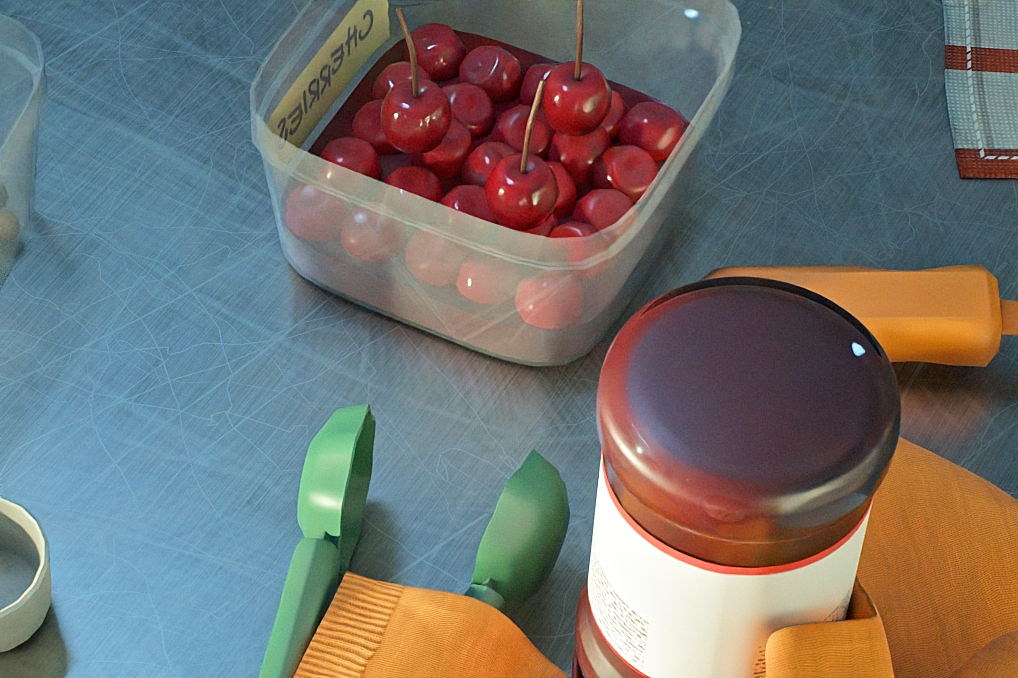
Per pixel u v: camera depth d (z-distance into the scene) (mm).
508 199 770
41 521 751
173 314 799
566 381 785
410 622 695
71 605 733
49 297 803
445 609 696
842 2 887
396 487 760
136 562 743
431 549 746
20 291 804
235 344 792
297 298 804
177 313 800
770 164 840
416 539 748
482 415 776
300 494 721
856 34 878
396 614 697
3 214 808
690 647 645
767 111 855
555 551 717
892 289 778
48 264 811
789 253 817
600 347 793
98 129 847
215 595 736
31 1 884
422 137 790
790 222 825
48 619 730
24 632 717
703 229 823
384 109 793
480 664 690
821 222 825
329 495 711
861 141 847
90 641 726
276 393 781
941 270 781
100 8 882
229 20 879
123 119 850
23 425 772
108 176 834
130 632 728
